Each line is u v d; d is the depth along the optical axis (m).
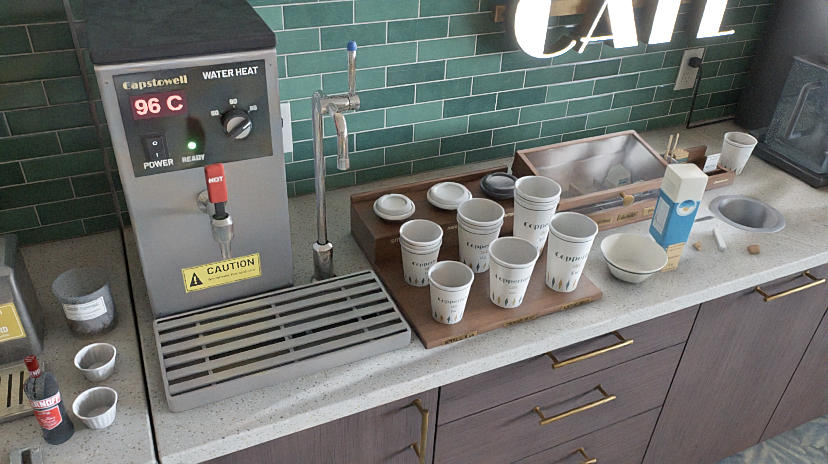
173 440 0.962
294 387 1.056
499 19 1.482
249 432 0.982
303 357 1.069
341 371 1.088
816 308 1.667
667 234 1.356
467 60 1.541
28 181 1.272
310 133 1.471
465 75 1.561
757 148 1.796
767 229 1.504
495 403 1.291
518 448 1.419
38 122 1.224
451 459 1.332
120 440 0.958
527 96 1.672
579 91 1.736
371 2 1.369
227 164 1.037
